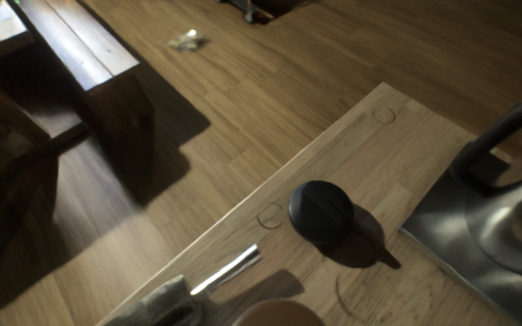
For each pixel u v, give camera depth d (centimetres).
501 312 31.2
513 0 236.8
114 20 233.6
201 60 201.3
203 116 170.9
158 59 203.1
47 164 153.6
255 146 157.3
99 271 121.5
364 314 33.0
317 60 198.3
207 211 136.0
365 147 46.5
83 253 126.0
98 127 167.8
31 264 123.8
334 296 34.1
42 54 209.6
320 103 174.8
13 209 138.9
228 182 144.7
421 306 33.3
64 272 121.6
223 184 144.1
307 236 35.0
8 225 134.2
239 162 151.5
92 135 164.4
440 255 34.5
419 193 41.6
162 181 145.9
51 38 141.9
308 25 223.0
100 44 138.0
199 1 247.8
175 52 207.2
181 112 173.1
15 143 162.4
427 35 211.9
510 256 30.9
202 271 36.1
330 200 37.2
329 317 32.9
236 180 145.3
